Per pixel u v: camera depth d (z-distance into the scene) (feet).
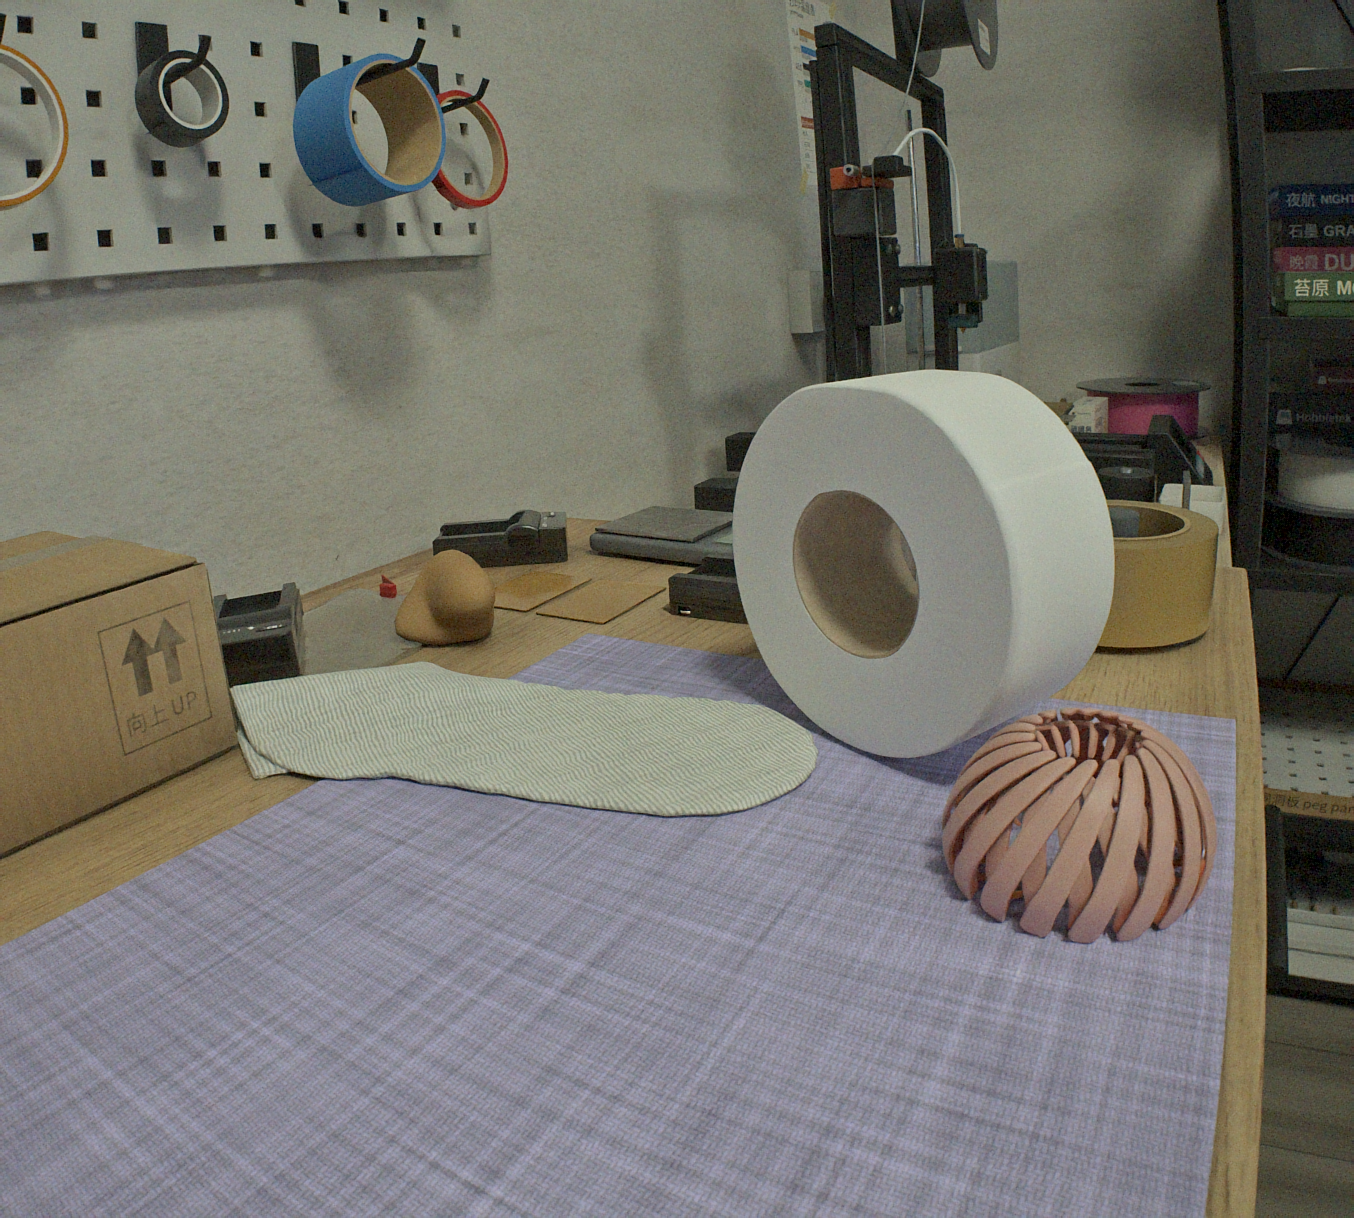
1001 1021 0.696
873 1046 0.695
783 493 1.245
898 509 1.074
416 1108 0.674
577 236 3.006
